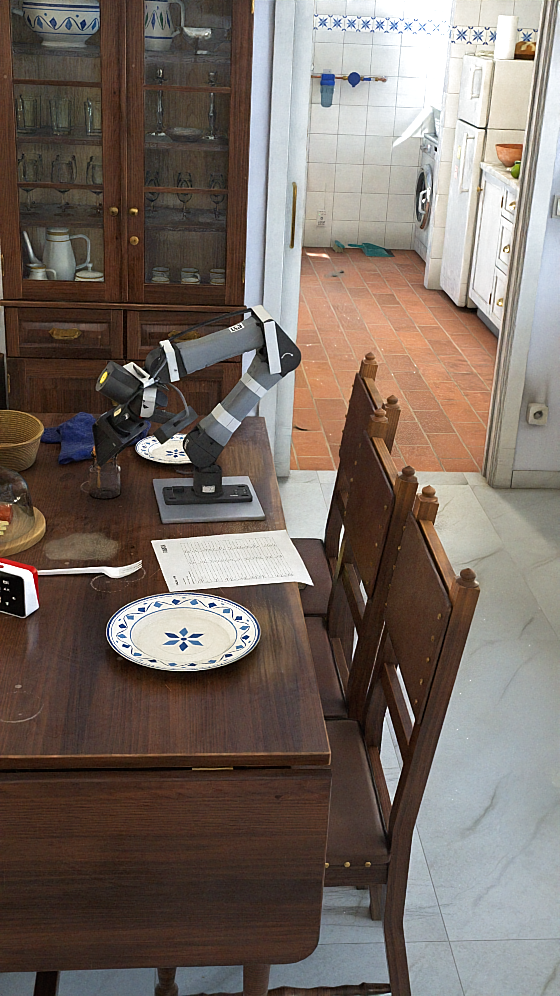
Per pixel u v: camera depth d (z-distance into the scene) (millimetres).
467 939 2416
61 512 2429
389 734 3064
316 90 8301
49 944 1782
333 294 7427
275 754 1704
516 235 4336
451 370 6049
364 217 8693
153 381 2330
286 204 4120
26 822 1686
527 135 4192
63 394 3948
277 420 4510
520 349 4400
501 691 3279
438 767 2944
